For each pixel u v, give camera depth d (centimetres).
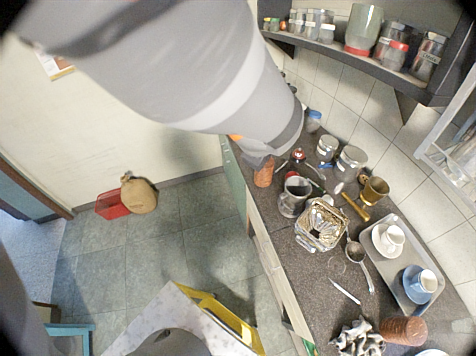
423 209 50.5
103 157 125.0
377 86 56.5
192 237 141.7
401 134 53.4
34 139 87.8
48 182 117.2
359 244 51.0
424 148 27.1
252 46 10.5
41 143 92.5
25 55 52.7
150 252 132.6
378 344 33.1
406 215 58.5
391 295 41.6
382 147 63.7
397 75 31.8
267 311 105.0
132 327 39.6
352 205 61.7
